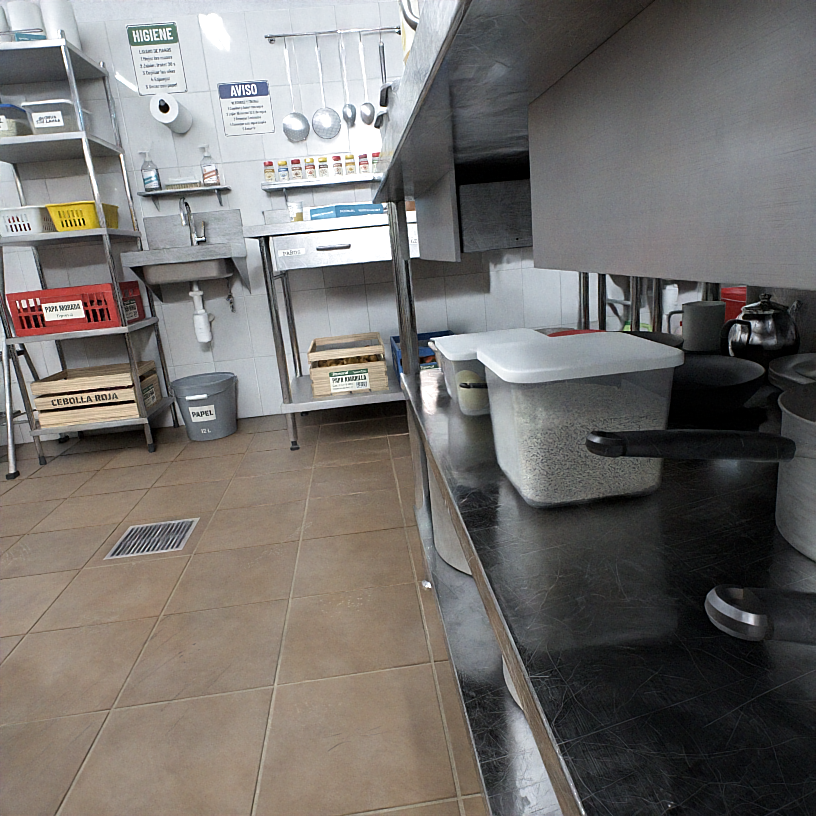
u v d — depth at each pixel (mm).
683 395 787
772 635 232
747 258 217
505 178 964
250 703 1104
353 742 992
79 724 1091
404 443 2488
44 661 1284
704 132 234
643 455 385
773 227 202
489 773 673
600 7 261
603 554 502
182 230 2870
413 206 2309
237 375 3086
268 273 2344
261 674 1178
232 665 1213
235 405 2897
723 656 372
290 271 2983
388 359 3142
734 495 585
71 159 2764
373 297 3054
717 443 397
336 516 1857
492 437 826
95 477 2435
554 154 399
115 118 2709
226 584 1522
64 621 1427
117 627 1382
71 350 2976
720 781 290
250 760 977
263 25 2704
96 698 1156
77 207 2456
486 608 489
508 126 518
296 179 2788
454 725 1007
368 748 977
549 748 328
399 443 2494
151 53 2685
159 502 2106
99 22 2640
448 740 982
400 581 1459
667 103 257
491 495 639
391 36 2765
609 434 397
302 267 2295
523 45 302
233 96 2760
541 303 3146
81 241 2778
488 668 839
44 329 2545
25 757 1027
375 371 2542
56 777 980
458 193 824
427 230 1076
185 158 2809
